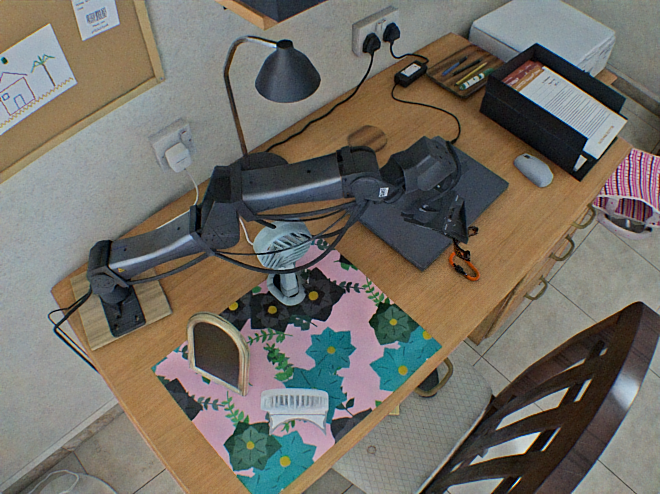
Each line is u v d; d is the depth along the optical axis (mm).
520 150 1253
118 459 1523
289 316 1002
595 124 1202
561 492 533
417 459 1120
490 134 1283
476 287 1035
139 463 1519
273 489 816
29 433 1313
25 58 695
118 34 799
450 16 1527
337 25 1201
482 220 1130
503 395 1159
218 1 750
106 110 878
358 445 1140
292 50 838
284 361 949
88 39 762
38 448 1392
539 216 1136
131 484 1478
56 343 1185
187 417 887
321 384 924
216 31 962
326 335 979
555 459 568
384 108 1335
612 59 2498
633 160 2055
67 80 781
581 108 1235
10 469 1340
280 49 830
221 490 814
